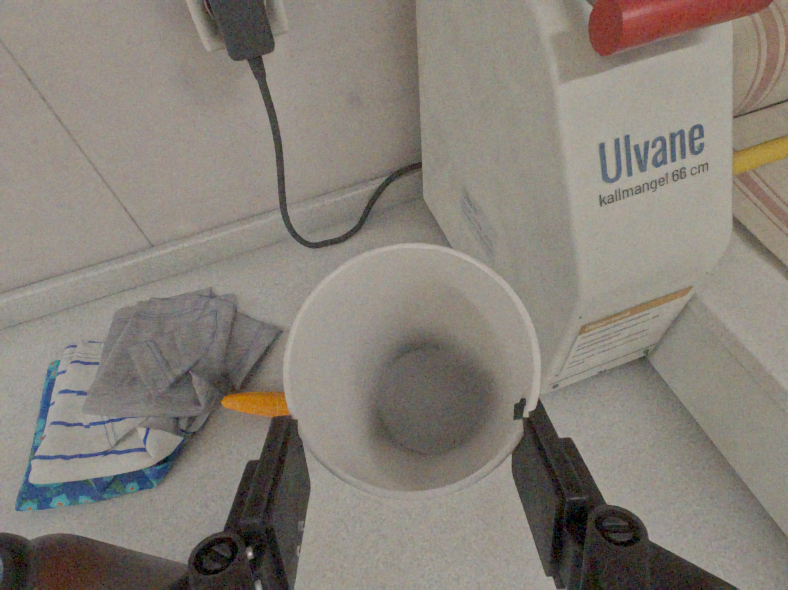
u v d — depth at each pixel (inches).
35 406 18.32
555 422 16.21
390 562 14.19
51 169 16.78
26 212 17.66
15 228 17.99
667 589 3.76
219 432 17.05
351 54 17.29
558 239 11.60
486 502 14.92
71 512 15.86
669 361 16.07
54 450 15.97
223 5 12.42
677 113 10.59
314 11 15.78
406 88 19.09
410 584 13.82
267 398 16.40
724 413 14.40
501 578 13.71
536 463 4.86
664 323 14.80
